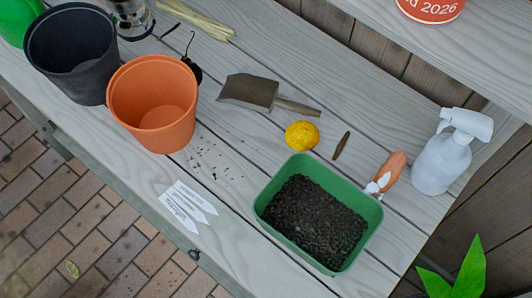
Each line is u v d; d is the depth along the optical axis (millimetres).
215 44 1209
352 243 978
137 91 1053
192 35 1221
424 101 1031
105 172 1751
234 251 981
